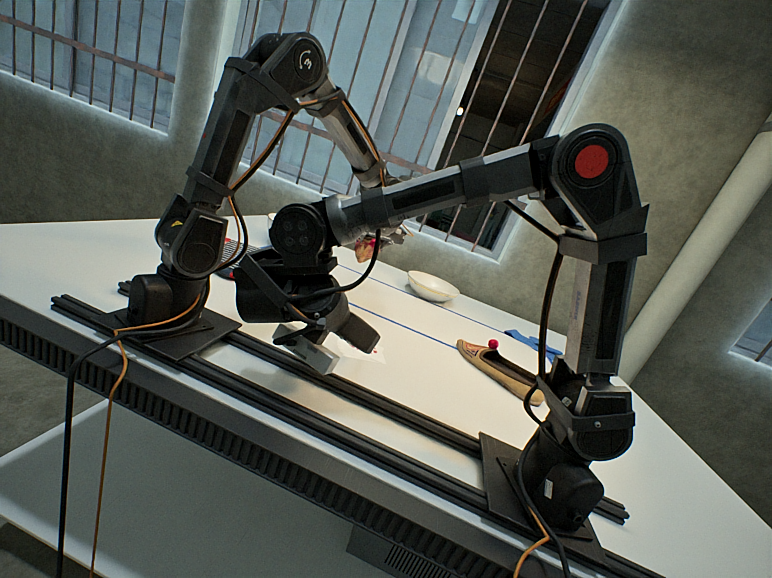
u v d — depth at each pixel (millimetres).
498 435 546
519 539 374
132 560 696
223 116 393
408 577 829
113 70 1592
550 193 300
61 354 412
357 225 329
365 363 612
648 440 722
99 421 952
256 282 350
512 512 373
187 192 421
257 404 416
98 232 737
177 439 984
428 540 359
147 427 986
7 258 531
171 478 875
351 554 853
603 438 345
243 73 382
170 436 985
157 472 877
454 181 307
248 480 943
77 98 1738
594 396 334
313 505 941
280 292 341
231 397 422
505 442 490
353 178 1528
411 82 1322
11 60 1777
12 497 724
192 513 816
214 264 444
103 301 514
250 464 387
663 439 754
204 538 776
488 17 1297
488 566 347
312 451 391
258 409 419
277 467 379
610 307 324
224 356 492
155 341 430
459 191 309
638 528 457
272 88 391
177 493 846
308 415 416
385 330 782
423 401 563
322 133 1439
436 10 1243
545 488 380
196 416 387
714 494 609
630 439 344
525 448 397
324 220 333
